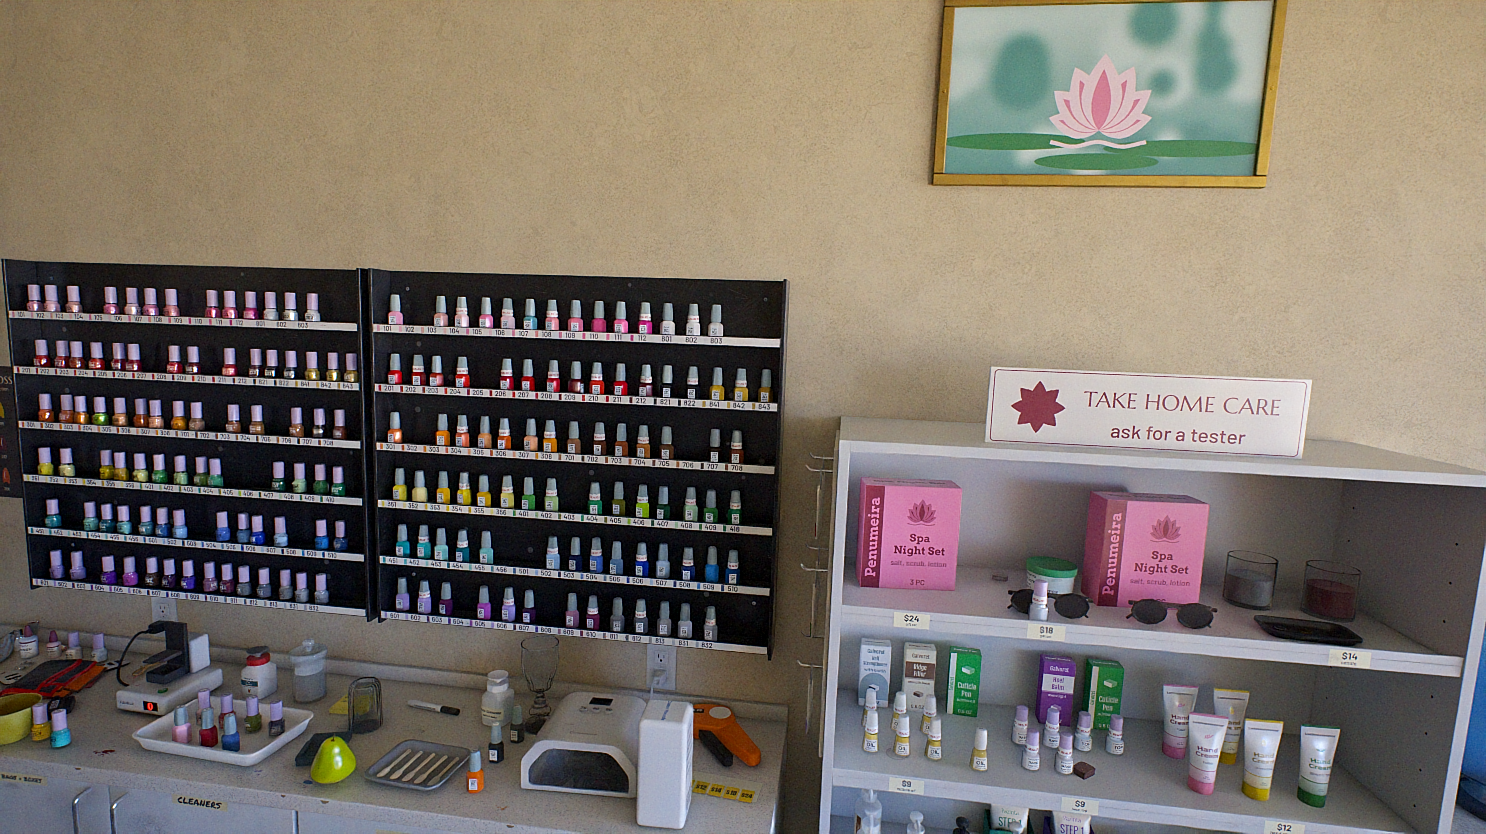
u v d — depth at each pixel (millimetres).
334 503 1689
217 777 1396
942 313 1524
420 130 1633
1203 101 1402
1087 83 1426
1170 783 1323
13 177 1790
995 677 1581
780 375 1511
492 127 1610
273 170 1693
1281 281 1428
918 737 1445
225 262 1738
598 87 1567
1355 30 1361
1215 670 1515
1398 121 1369
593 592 1701
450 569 1745
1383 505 1329
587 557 1693
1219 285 1444
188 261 1751
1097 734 1479
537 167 1606
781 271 1559
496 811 1328
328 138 1666
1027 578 1412
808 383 1580
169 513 1835
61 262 1793
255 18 1656
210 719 1481
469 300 1659
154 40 1696
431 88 1618
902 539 1389
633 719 1466
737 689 1685
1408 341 1410
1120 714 1553
